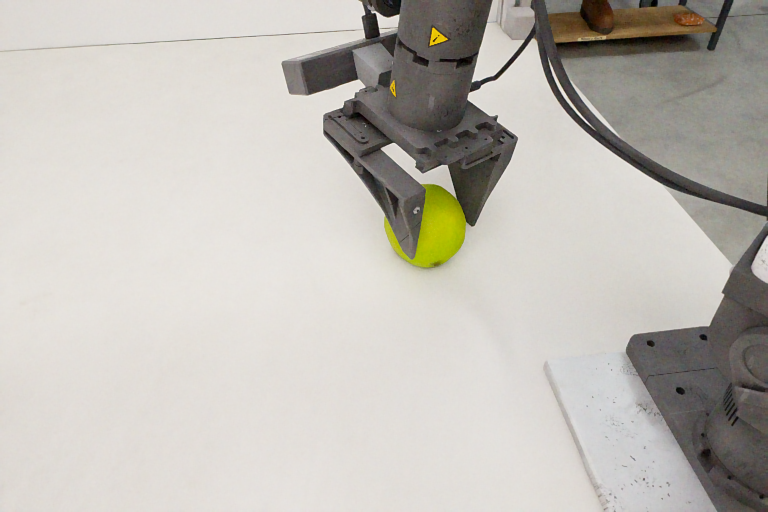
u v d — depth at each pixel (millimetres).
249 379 410
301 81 427
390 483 352
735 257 1535
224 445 372
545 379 408
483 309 459
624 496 334
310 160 625
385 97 427
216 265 500
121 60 826
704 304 461
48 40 854
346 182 593
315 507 341
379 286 479
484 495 346
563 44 2617
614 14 2619
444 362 420
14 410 393
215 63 816
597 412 376
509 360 421
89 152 641
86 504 344
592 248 513
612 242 519
